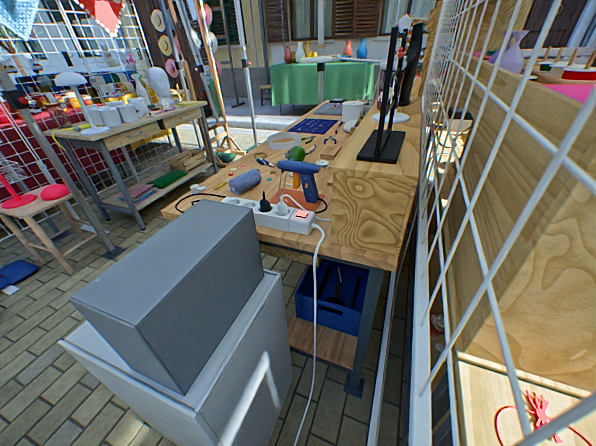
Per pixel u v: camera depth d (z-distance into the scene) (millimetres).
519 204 315
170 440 886
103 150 1625
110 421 977
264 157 1104
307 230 641
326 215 724
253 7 5006
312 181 741
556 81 541
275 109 4888
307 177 733
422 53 4255
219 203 581
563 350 324
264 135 3936
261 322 622
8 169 1653
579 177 118
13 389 1088
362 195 519
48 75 3252
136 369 483
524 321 322
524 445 114
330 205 767
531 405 337
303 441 901
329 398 1006
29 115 1255
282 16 4670
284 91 4137
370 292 673
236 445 619
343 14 4542
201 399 449
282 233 665
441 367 916
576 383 346
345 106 1479
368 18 4393
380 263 576
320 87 2128
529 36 3933
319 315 1052
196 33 2502
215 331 511
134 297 371
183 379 445
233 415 571
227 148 3518
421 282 449
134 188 2123
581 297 278
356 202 534
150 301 364
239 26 2564
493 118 472
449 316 466
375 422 790
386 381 1046
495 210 382
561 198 239
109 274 412
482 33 1144
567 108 257
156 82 2174
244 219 535
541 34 176
